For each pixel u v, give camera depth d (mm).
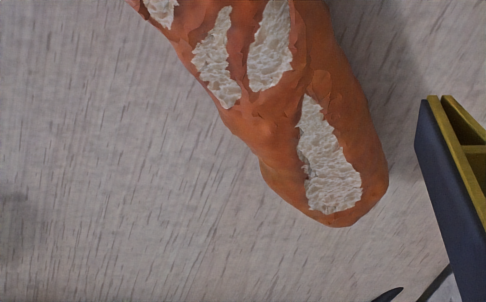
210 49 223
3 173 299
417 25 260
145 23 248
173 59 261
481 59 275
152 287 374
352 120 258
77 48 254
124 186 312
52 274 357
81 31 248
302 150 263
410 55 270
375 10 253
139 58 260
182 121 285
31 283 361
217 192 321
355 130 262
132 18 246
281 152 261
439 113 146
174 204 324
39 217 322
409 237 361
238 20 214
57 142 288
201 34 215
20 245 337
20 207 316
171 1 208
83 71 262
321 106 248
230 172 311
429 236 362
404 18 257
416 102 289
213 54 225
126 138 290
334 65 243
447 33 264
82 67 260
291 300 397
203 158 303
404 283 394
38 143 287
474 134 142
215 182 315
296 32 222
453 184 133
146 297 381
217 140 295
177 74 267
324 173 275
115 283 368
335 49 243
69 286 366
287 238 352
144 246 346
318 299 399
